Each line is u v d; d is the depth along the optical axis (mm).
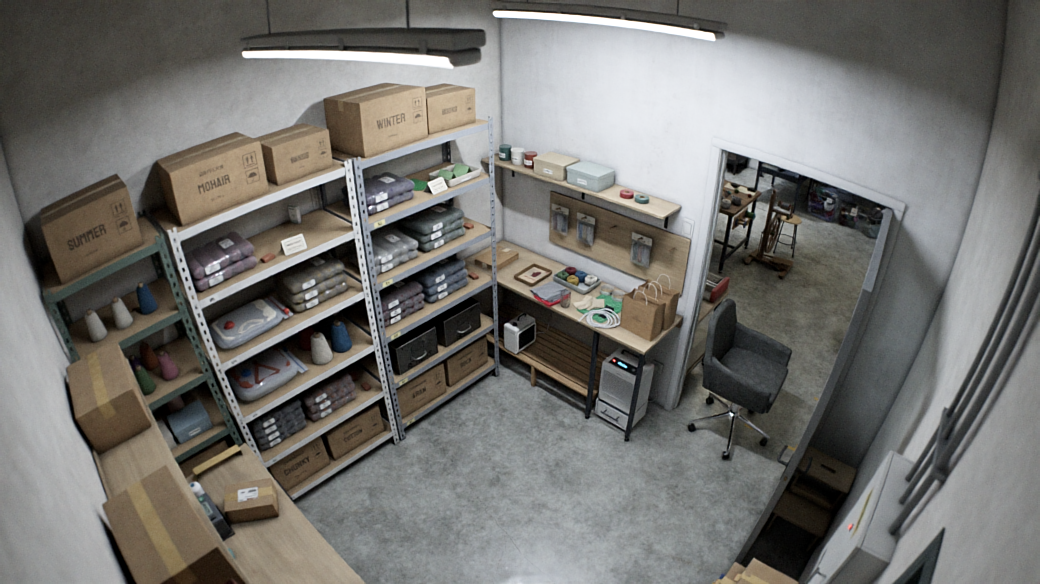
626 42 2958
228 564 1058
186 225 2129
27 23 1390
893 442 1996
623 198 3288
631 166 3349
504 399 4135
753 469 3450
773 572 2255
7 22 1301
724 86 2672
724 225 6680
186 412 2573
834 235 6545
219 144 2273
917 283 2303
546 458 3640
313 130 2538
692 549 2961
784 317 4966
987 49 1526
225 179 2194
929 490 1029
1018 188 1043
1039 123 861
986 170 1679
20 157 1635
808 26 2173
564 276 3882
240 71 2377
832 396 2932
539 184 3964
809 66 2276
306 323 2808
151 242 2007
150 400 2231
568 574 2876
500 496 3374
